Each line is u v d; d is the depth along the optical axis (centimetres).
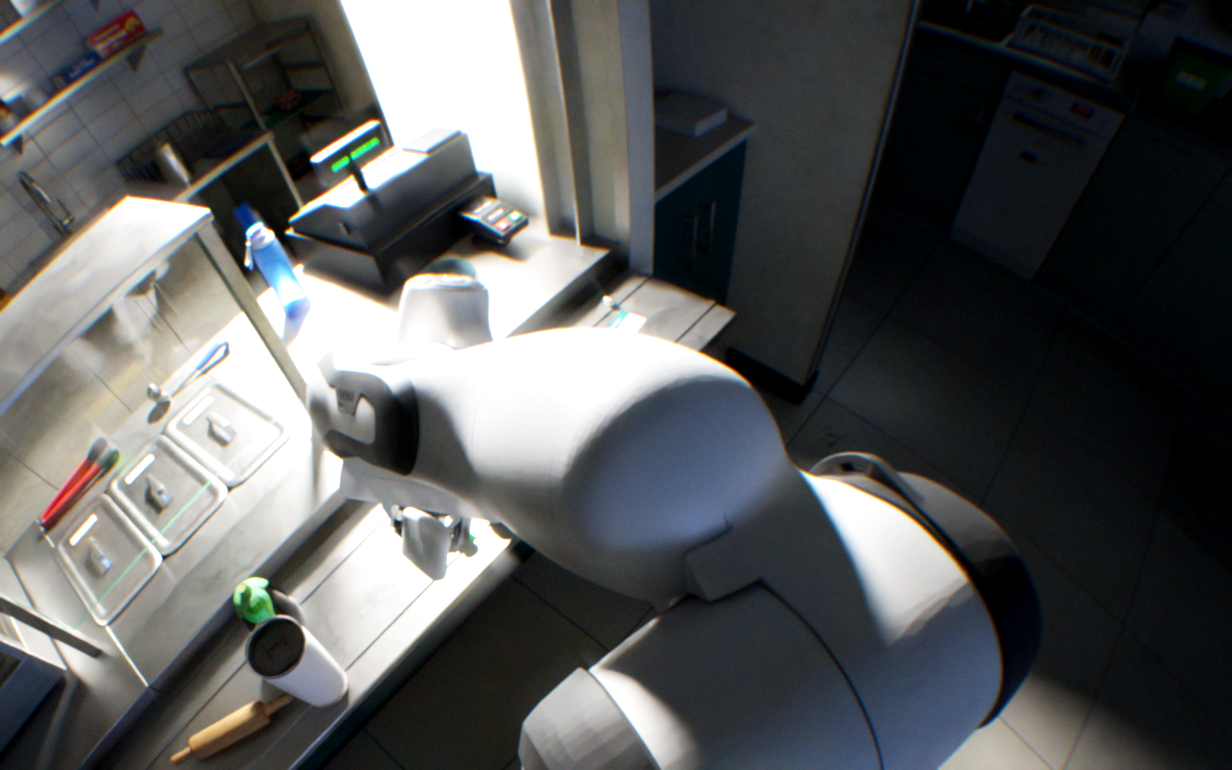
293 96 178.6
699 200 108.6
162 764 97.8
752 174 109.0
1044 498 126.3
